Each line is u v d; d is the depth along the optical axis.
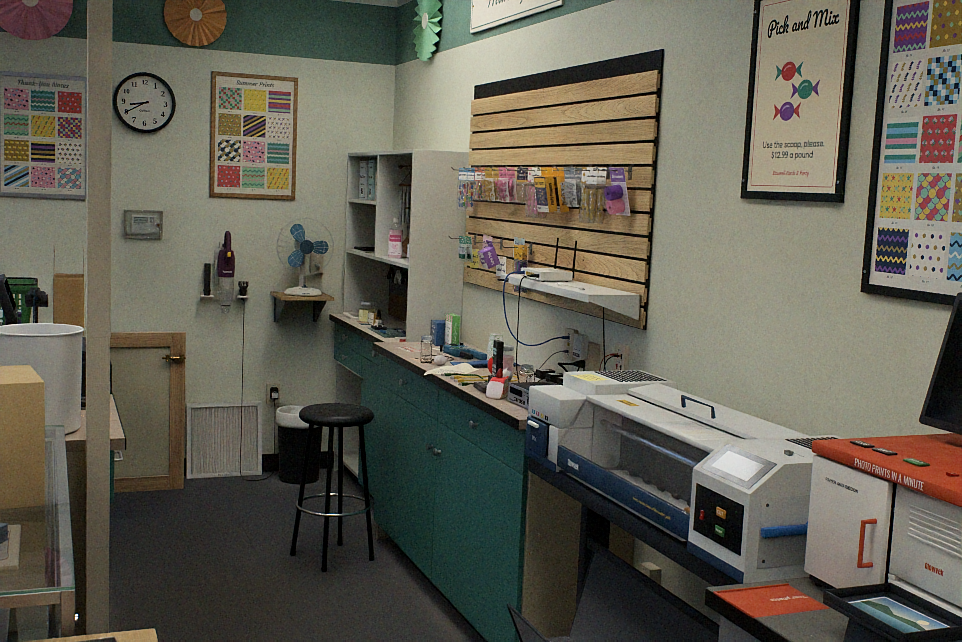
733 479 2.324
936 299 2.412
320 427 6.016
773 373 2.976
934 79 2.425
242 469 6.112
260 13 5.900
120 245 5.786
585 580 3.202
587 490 2.950
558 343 4.227
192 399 6.020
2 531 1.966
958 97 2.361
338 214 6.188
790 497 2.288
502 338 4.635
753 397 3.061
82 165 5.662
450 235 5.134
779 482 2.274
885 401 2.579
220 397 6.074
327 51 6.054
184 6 5.736
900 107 2.521
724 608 2.043
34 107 5.547
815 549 2.111
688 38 3.369
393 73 6.204
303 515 5.430
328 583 4.525
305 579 4.559
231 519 5.315
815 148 2.800
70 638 1.745
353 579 4.584
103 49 2.762
